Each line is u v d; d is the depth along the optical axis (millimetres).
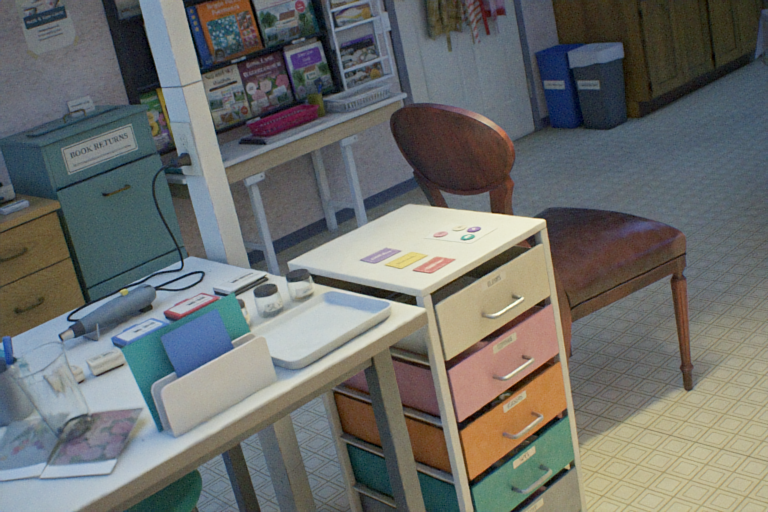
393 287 1809
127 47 4009
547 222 2716
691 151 4852
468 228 1997
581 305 2427
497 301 1888
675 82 5714
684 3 5710
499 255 2060
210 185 2160
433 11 5043
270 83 4485
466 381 1856
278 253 4671
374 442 2109
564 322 2408
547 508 2085
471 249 1890
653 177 4586
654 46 5539
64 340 1865
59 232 3324
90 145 3519
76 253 3514
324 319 1756
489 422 1917
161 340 1462
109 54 3973
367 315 1733
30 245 3257
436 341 1794
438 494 2004
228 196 2195
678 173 4567
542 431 2169
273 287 1822
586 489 2401
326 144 4369
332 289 1900
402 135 2422
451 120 2223
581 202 4459
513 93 5665
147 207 3689
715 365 2829
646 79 5541
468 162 2275
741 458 2369
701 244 3706
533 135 5776
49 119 3834
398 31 5003
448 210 2149
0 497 1376
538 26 5750
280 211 4663
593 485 2410
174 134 2169
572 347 3139
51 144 3417
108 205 3578
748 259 3482
